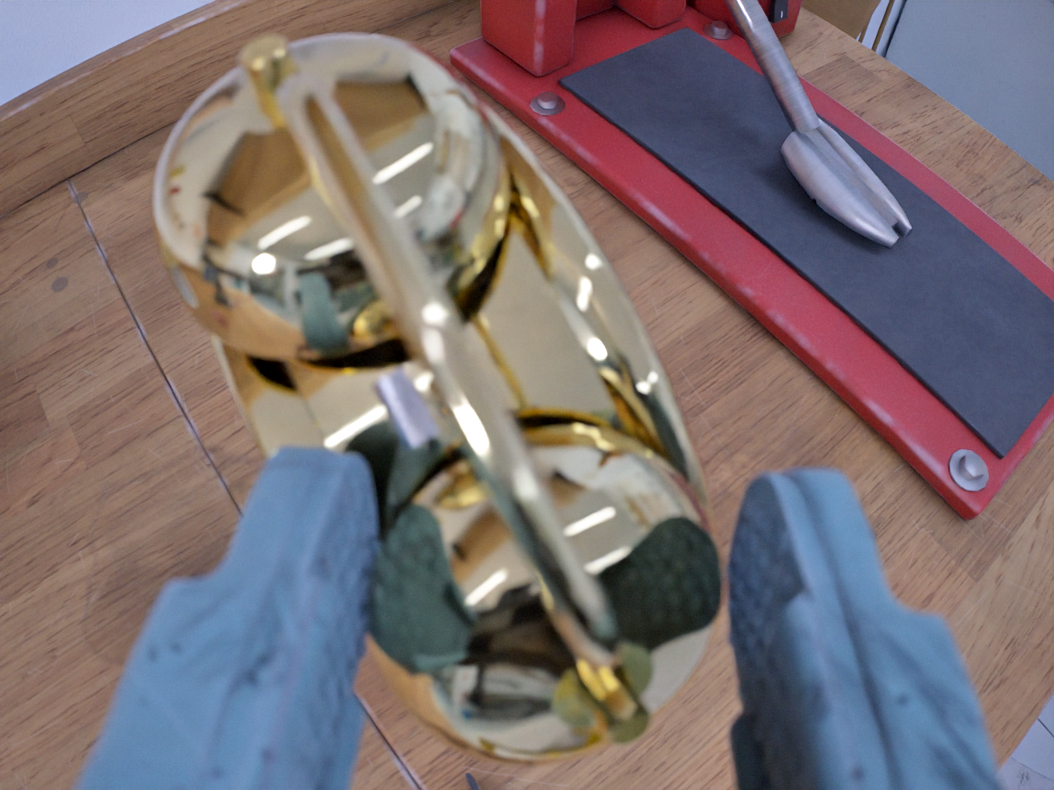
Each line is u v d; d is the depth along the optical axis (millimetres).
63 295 409
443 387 50
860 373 363
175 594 67
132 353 386
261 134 83
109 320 398
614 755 284
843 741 56
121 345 389
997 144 495
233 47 478
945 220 419
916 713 56
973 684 293
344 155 52
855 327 378
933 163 477
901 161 453
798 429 364
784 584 75
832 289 387
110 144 468
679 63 494
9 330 395
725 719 291
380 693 297
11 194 439
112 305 404
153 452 354
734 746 80
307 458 85
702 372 381
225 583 68
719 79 486
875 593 68
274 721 58
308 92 54
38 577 318
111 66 427
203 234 83
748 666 85
